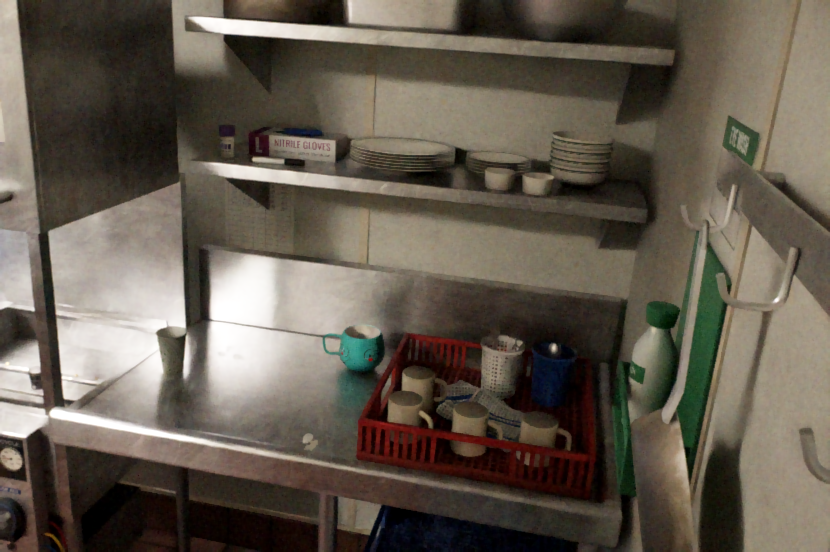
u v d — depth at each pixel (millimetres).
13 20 1445
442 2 1682
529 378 2037
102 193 1770
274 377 1996
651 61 1589
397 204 2154
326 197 2195
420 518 2153
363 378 2022
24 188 1553
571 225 2064
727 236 945
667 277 1416
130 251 2221
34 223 1573
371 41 1702
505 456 1669
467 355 2179
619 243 2050
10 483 1768
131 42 1808
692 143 1330
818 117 663
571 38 1694
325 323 2248
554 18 1636
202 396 1876
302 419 1800
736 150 959
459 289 2124
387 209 2165
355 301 2205
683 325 1126
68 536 1861
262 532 2613
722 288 527
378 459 1638
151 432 1619
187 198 2294
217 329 2268
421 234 2166
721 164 1041
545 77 1963
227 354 2110
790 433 628
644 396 1110
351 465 1538
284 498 2554
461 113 2038
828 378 561
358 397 1920
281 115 2150
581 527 1458
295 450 1572
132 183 1886
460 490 1494
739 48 1038
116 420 1643
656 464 761
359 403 1891
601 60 1610
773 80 833
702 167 1200
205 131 2215
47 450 1773
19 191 1557
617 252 2059
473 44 1656
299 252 2267
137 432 1625
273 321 2285
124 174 1847
